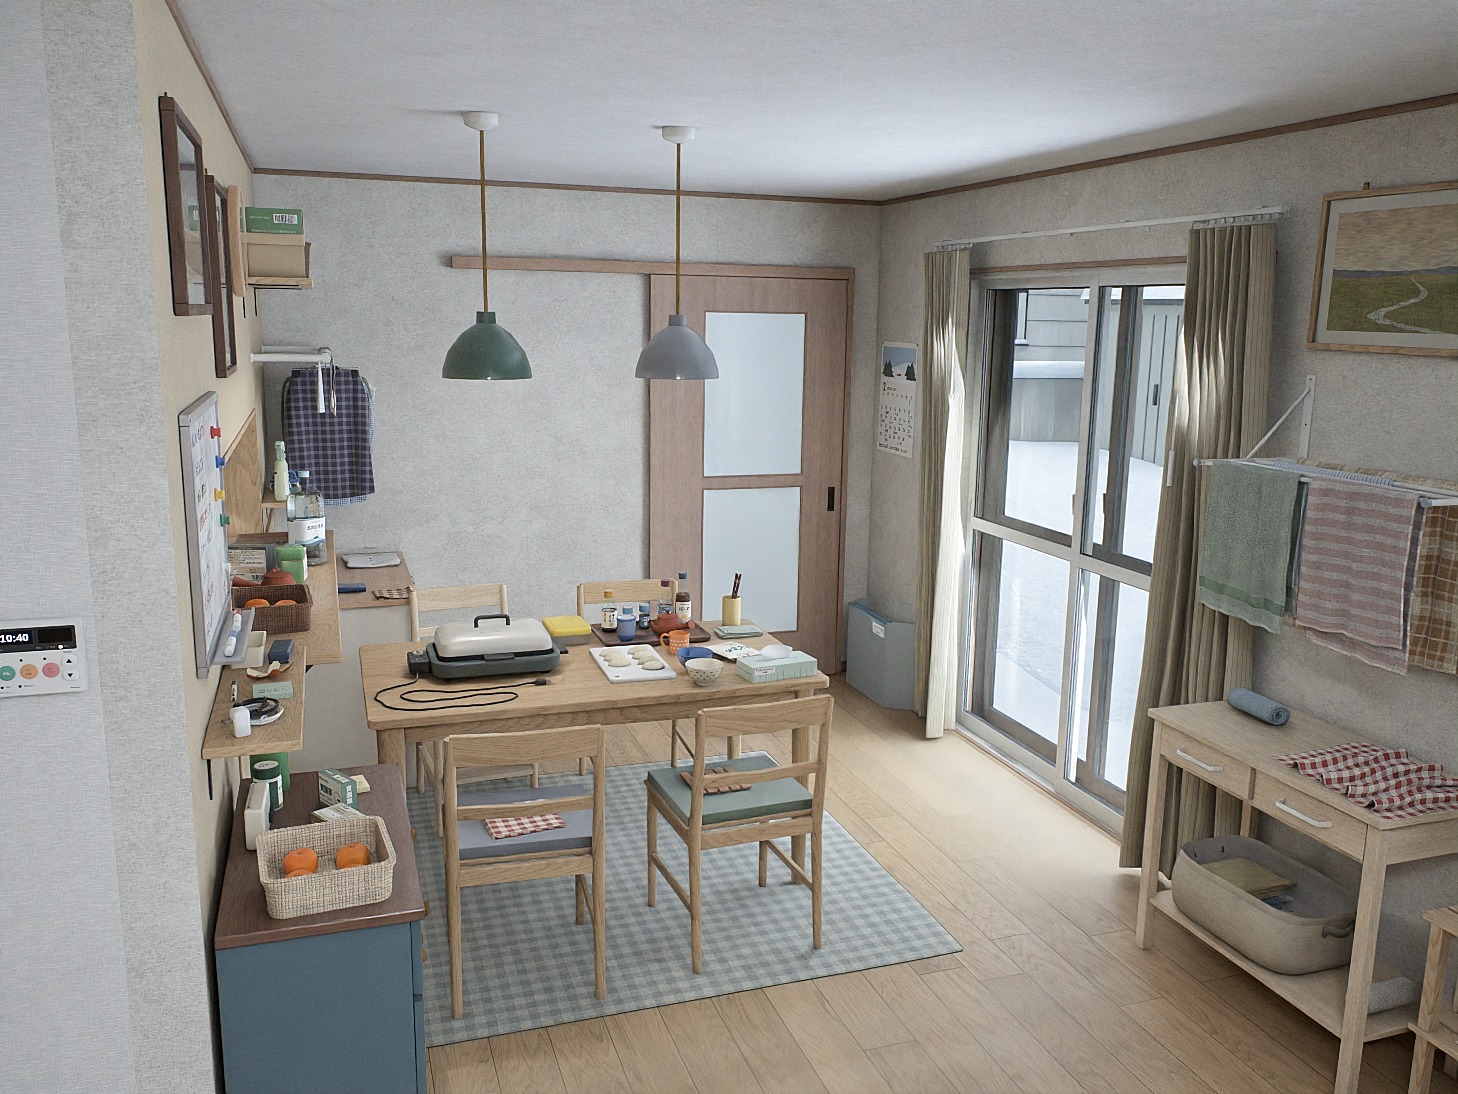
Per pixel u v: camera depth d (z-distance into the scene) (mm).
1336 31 2307
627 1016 3161
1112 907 3795
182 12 2319
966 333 4964
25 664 1832
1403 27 2267
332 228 5055
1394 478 2993
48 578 1836
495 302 5333
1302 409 3399
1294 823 2949
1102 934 3627
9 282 1746
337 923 2091
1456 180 2908
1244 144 3562
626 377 5594
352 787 2521
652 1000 3229
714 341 5672
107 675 1890
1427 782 2866
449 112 3443
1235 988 3345
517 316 5377
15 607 1828
